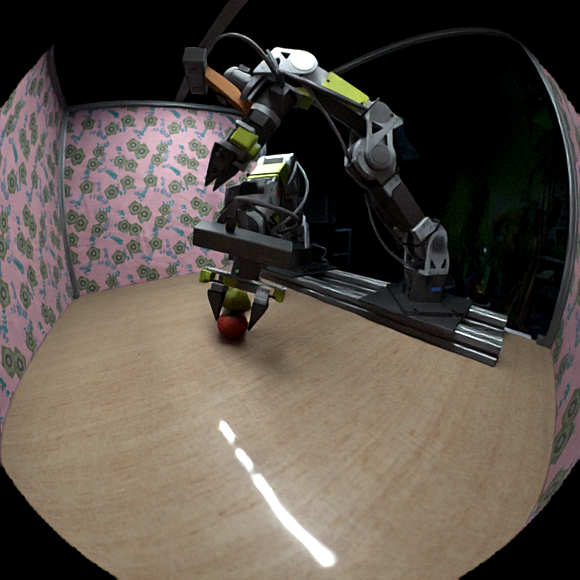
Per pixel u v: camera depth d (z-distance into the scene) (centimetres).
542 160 57.4
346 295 51.8
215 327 45.6
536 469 9.3
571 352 16.2
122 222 70.8
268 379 30.2
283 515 12.8
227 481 15.7
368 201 39.8
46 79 19.8
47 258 43.4
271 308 55.1
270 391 27.9
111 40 118.2
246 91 26.7
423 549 7.9
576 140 11.0
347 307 52.3
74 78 152.0
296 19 158.0
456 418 20.1
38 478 8.5
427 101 321.1
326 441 20.1
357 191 680.2
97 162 58.9
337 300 54.7
